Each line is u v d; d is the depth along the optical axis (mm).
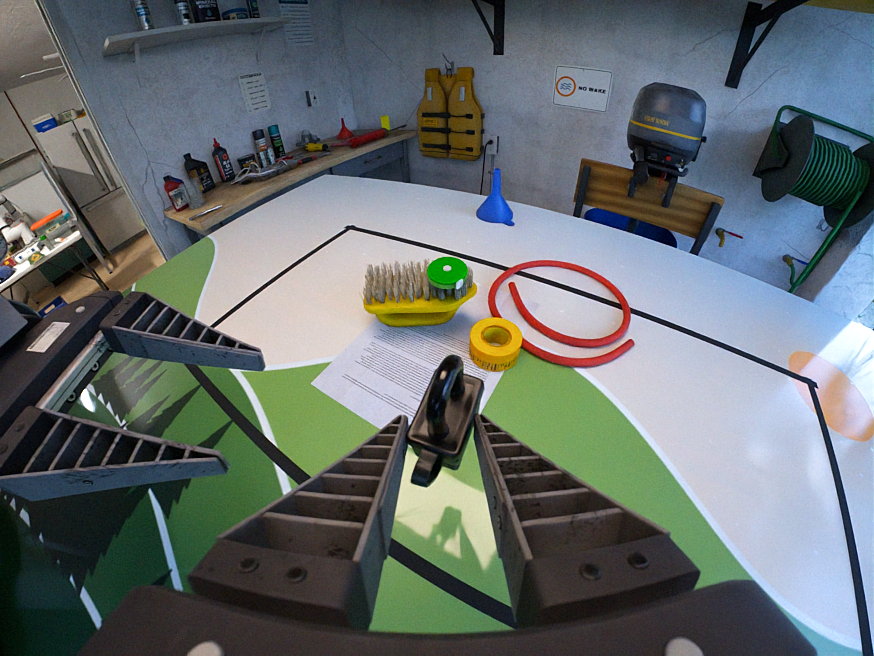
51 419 85
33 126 1776
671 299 466
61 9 470
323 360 408
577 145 1422
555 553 66
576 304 466
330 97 1748
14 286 2297
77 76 622
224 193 1176
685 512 233
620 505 67
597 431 312
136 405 351
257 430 331
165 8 752
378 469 102
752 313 430
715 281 502
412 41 1438
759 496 223
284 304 501
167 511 250
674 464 271
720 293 474
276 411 351
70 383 104
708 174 1121
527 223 672
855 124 588
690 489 248
